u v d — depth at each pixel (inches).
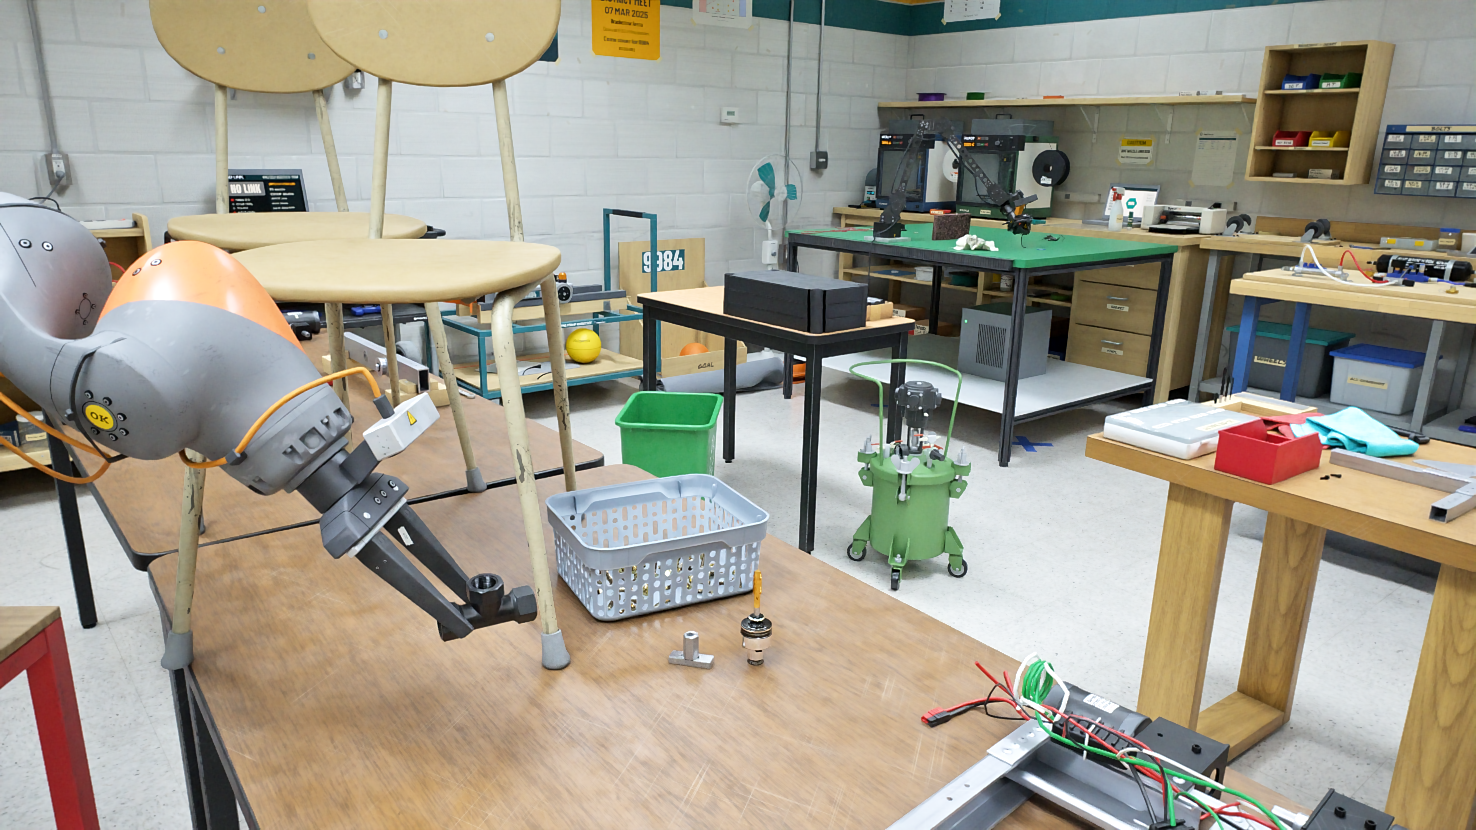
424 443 73.19
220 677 41.35
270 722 38.29
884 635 46.11
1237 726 87.82
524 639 45.00
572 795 34.42
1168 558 77.83
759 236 241.66
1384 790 82.75
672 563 46.97
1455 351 177.79
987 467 163.47
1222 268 202.97
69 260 31.19
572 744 37.30
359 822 32.85
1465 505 63.97
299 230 57.34
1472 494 64.48
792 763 36.46
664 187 220.58
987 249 166.38
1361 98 173.44
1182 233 194.40
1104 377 189.17
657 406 128.05
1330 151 187.72
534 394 203.25
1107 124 221.30
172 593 48.72
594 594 46.19
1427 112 175.36
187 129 159.12
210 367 28.74
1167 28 207.81
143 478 64.58
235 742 37.00
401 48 52.26
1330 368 183.05
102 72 150.38
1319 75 183.61
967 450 172.37
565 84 199.68
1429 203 177.25
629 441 114.47
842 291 119.37
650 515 54.21
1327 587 121.16
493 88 53.22
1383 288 116.47
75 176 151.07
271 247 47.57
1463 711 62.86
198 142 160.51
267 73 67.40
